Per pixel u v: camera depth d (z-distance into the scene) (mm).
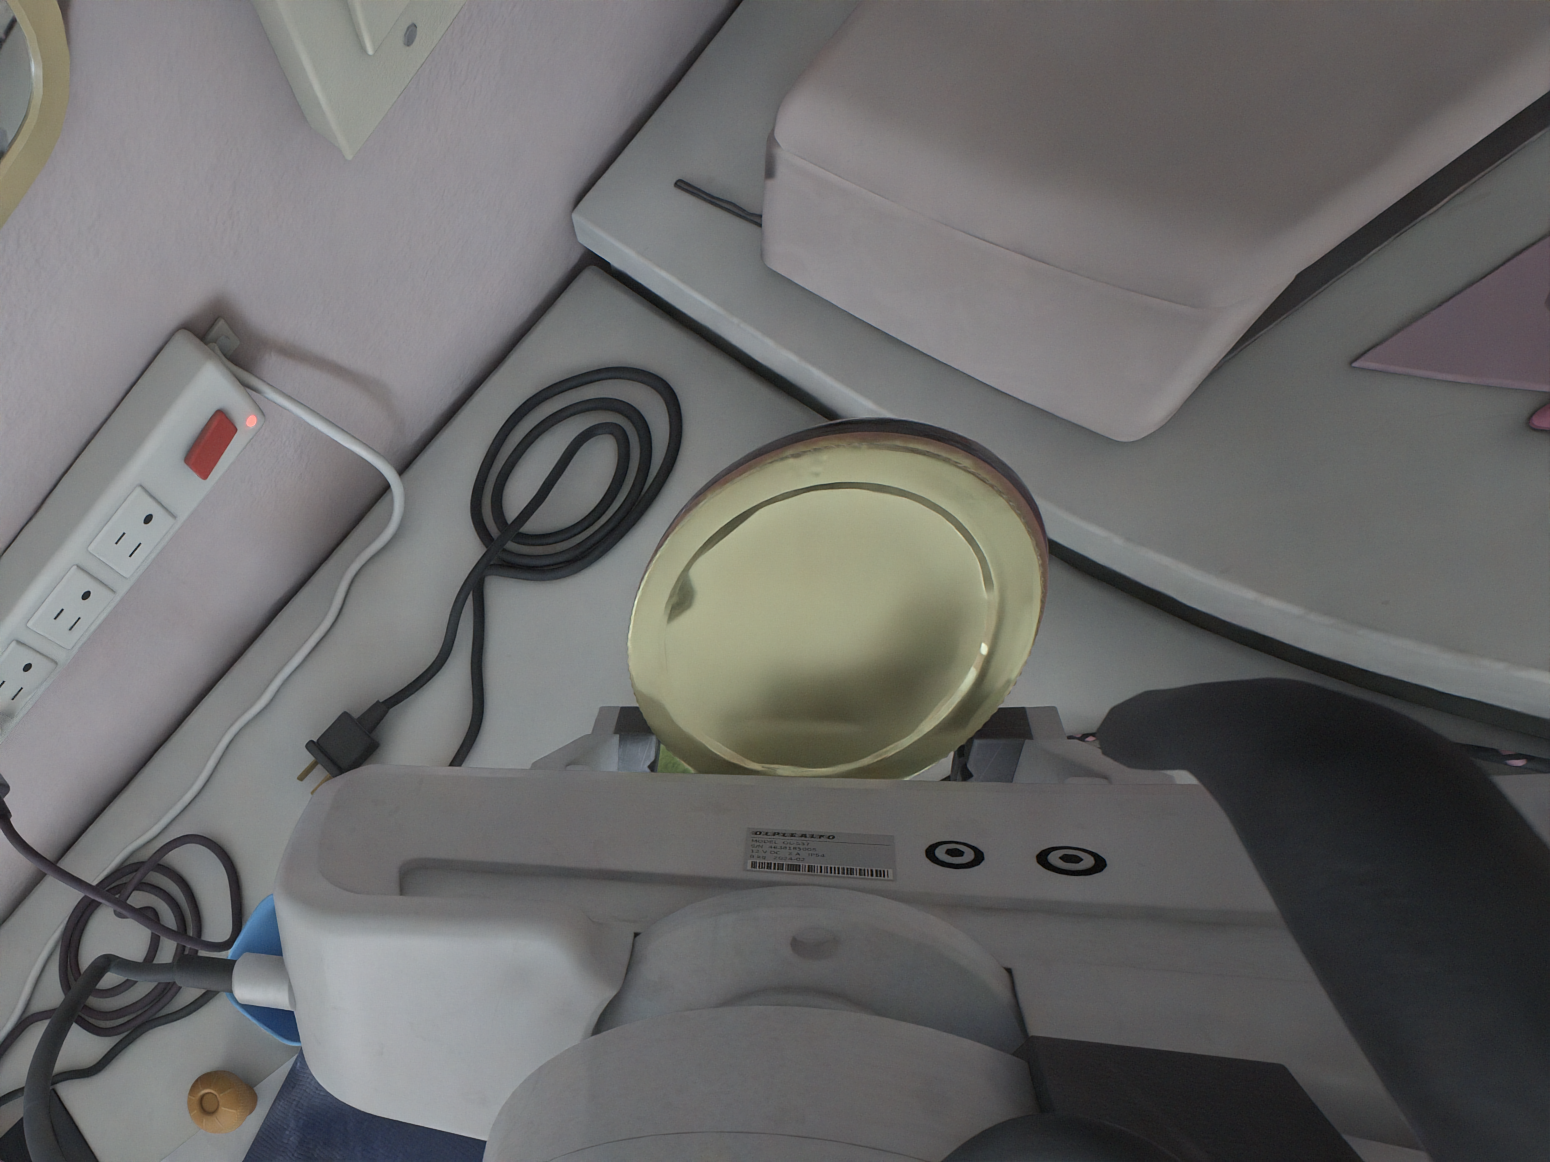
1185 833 187
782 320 500
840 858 198
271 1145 609
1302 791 65
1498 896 62
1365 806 63
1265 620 428
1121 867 184
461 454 607
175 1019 647
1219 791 68
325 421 525
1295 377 428
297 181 451
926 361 473
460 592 579
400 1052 210
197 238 442
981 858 191
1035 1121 95
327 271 494
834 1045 131
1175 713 77
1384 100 363
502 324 594
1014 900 183
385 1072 216
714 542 233
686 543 235
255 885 638
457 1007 198
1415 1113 64
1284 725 68
